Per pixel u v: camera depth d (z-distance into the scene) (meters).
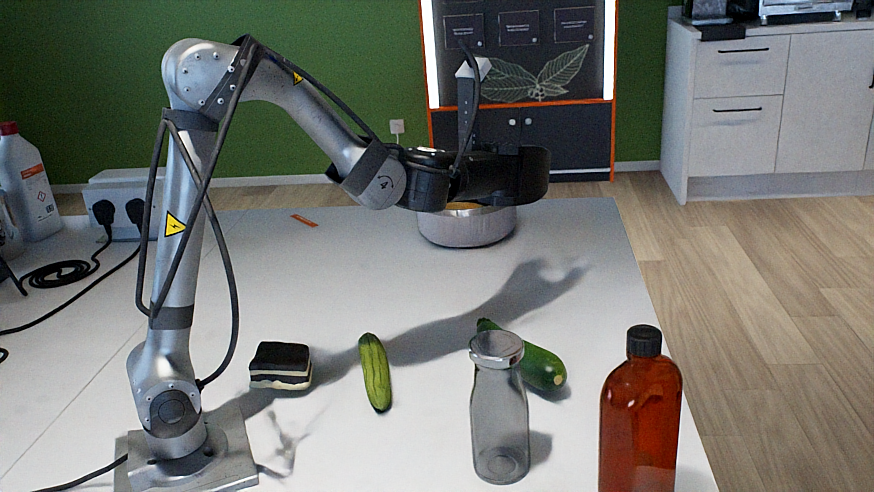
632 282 1.193
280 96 0.747
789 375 2.404
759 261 3.176
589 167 4.218
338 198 4.339
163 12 4.280
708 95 3.593
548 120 4.126
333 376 1.005
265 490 0.807
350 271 1.312
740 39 3.470
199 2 4.235
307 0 4.172
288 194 4.474
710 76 3.555
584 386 0.941
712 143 3.691
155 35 4.342
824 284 2.947
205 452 0.835
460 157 0.860
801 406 2.253
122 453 0.865
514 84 4.091
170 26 4.310
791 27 3.426
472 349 0.740
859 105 3.544
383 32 4.206
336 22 4.208
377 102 4.382
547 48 3.991
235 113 4.498
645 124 4.282
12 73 4.529
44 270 1.403
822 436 2.122
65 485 0.827
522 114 4.126
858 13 3.440
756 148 3.680
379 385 0.921
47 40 4.419
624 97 4.228
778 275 3.046
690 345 2.611
